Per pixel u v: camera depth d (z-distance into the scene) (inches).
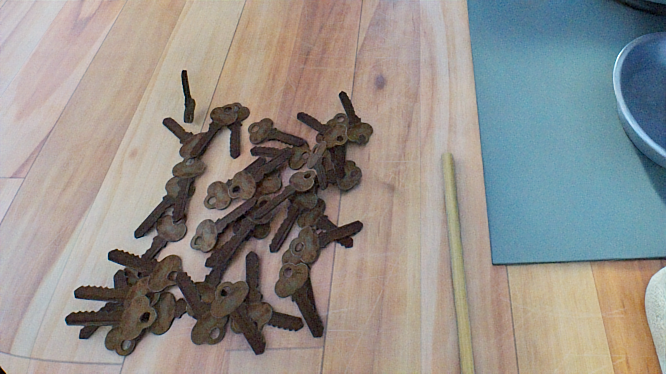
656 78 17.48
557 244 13.44
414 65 17.73
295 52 17.90
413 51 18.18
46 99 16.03
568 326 12.17
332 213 13.90
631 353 11.81
